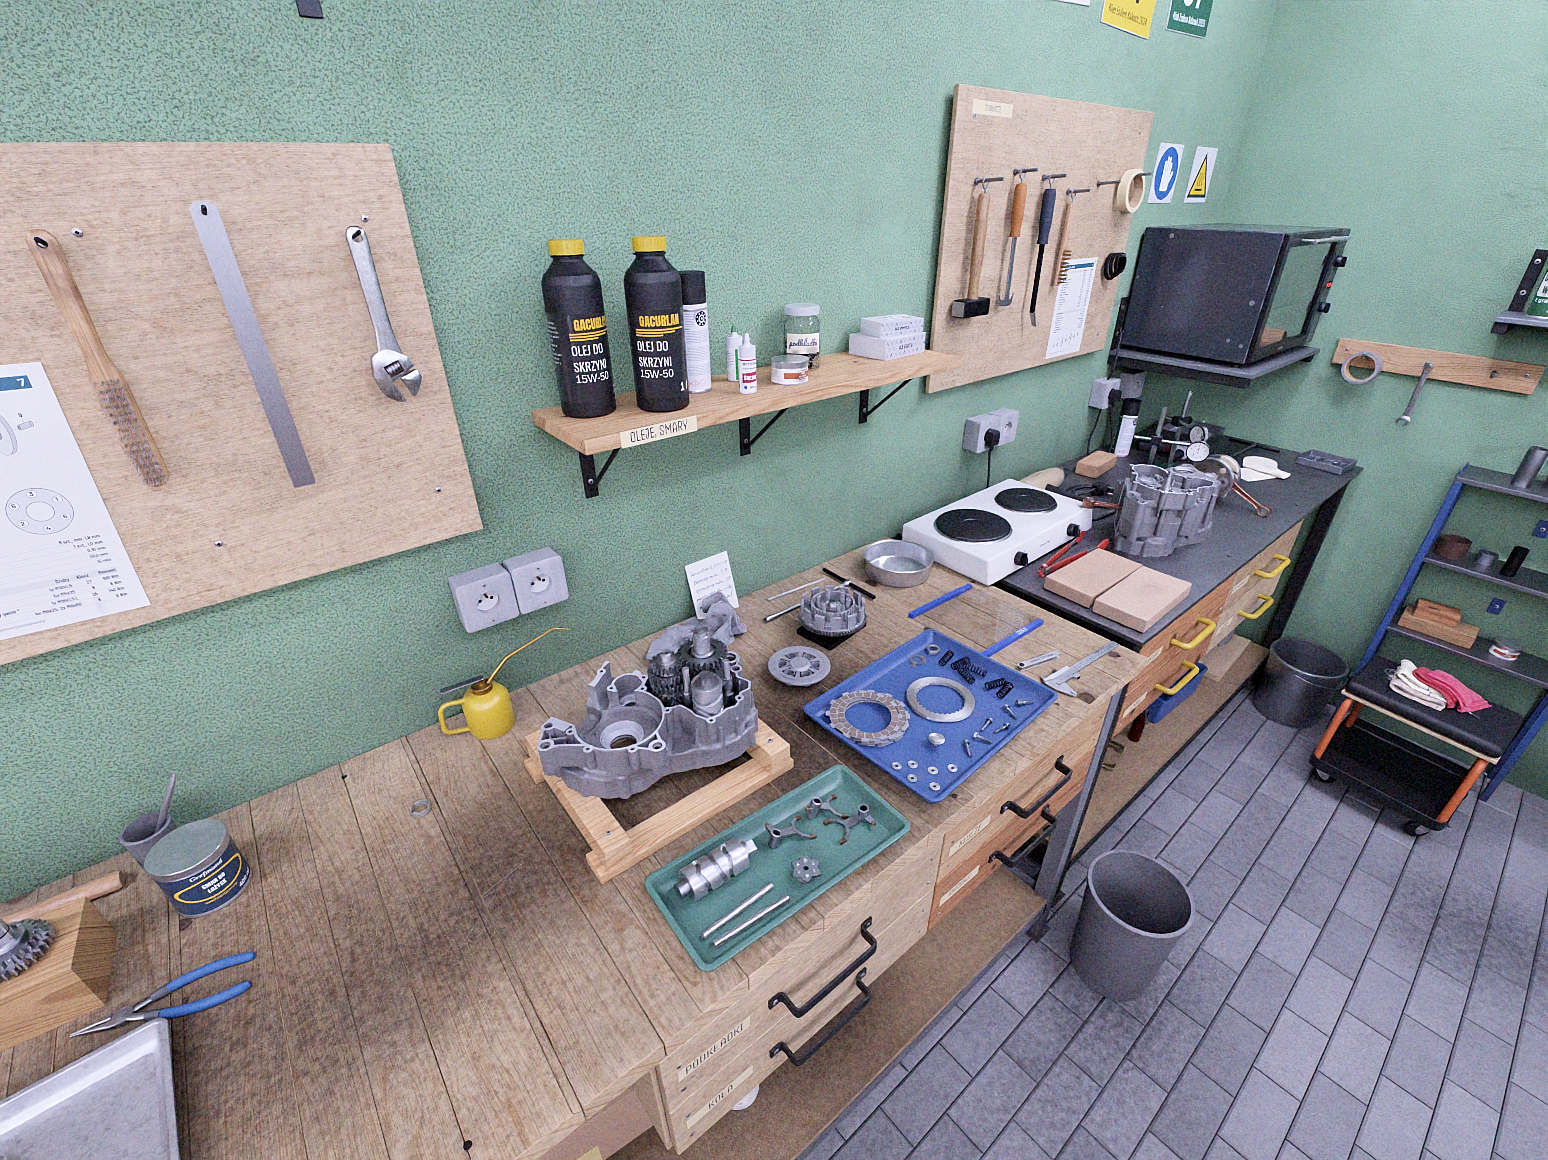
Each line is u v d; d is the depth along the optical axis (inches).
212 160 27.91
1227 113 81.32
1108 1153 52.90
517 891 34.80
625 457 47.57
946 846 42.39
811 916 33.50
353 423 35.11
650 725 38.89
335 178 30.74
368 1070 27.48
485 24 32.94
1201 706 90.15
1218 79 77.08
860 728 45.10
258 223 29.65
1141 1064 58.45
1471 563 78.75
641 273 37.32
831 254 51.96
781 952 31.98
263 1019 29.20
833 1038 55.06
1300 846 77.86
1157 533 64.57
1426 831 77.52
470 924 33.20
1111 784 78.50
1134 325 83.11
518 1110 26.28
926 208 56.28
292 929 32.92
